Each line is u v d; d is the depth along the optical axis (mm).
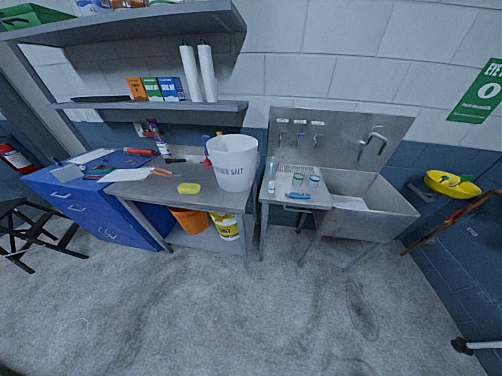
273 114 865
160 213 1255
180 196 743
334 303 1074
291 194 748
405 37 587
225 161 631
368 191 1094
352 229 804
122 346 834
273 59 721
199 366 793
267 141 1026
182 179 873
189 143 1134
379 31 591
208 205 702
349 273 1258
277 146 999
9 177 1405
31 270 1105
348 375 769
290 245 1481
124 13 489
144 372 754
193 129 1049
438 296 1085
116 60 815
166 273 1219
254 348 869
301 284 1184
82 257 1247
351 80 726
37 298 982
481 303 821
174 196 741
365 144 839
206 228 1394
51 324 873
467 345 776
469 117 723
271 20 626
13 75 1177
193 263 1301
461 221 1011
